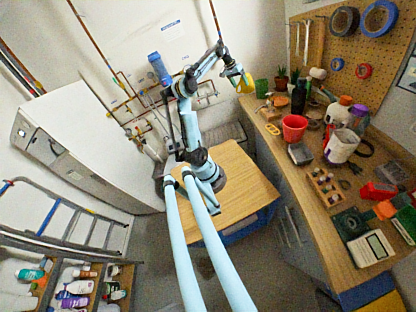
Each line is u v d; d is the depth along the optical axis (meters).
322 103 0.604
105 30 0.491
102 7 0.388
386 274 0.229
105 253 0.885
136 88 0.827
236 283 0.076
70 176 0.695
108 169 0.811
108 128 0.885
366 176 0.277
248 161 0.618
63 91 0.506
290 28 0.528
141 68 0.727
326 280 0.199
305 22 0.406
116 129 0.975
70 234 0.644
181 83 0.308
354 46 0.279
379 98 0.269
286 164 0.426
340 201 0.257
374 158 0.297
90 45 0.522
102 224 0.994
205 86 0.907
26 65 0.400
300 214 0.348
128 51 0.621
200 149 0.418
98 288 0.501
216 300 0.667
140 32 0.555
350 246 0.183
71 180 0.737
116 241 1.068
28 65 0.409
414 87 0.113
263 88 0.771
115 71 0.694
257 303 0.590
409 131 0.200
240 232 0.901
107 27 0.482
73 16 0.356
